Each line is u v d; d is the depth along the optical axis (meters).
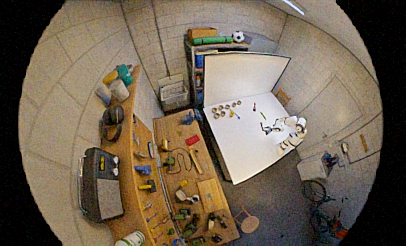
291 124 0.941
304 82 1.436
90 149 0.214
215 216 0.844
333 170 0.891
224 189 1.793
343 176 0.590
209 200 0.992
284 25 1.164
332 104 0.904
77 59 0.212
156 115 1.795
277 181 1.760
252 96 1.878
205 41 1.111
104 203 0.168
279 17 1.012
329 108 0.992
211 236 0.762
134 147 0.685
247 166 1.255
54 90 0.114
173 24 1.042
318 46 0.746
